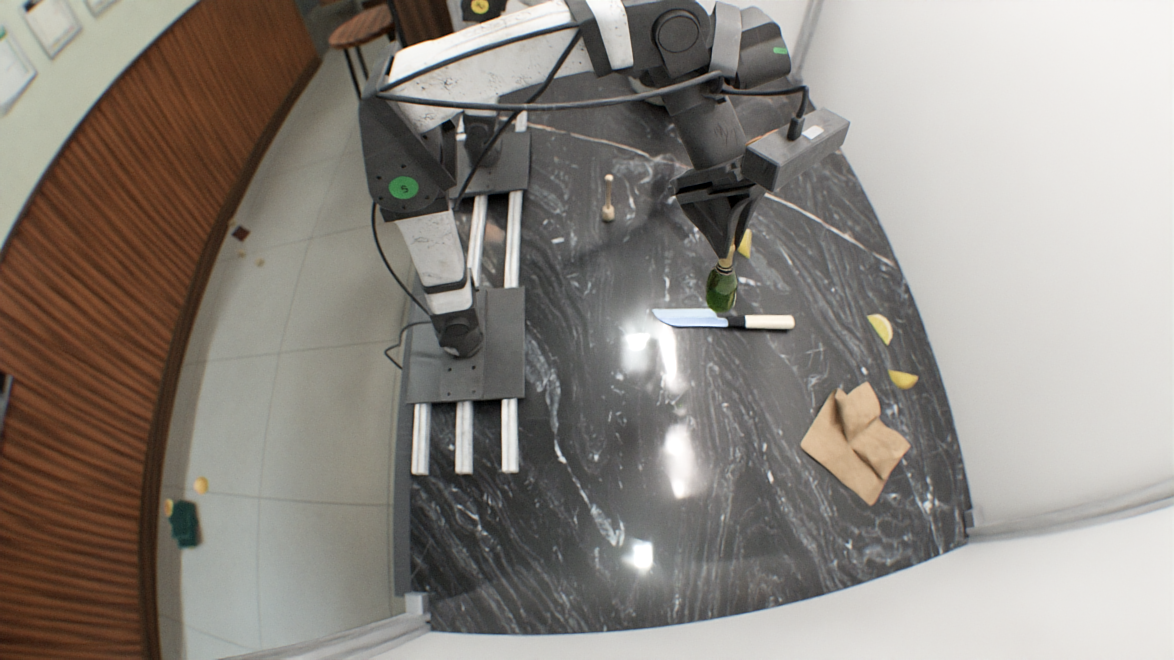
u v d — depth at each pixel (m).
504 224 0.817
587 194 0.846
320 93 2.313
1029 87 0.351
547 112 0.969
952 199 0.591
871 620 0.351
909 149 0.680
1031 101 0.357
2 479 0.381
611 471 0.626
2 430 0.417
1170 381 0.200
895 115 0.694
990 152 0.473
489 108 0.239
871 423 0.635
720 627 0.480
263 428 1.349
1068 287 0.368
